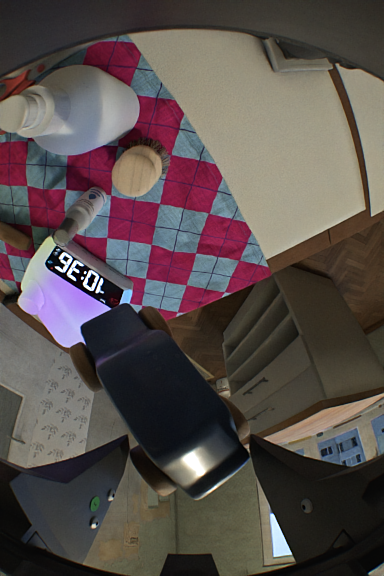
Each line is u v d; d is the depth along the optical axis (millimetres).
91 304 271
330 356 825
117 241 314
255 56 158
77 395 1562
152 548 997
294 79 172
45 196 254
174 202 280
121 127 162
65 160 231
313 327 947
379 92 153
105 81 106
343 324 1054
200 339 1841
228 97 195
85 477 51
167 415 74
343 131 207
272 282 1270
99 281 302
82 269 290
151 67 169
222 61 165
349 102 178
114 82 116
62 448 1161
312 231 311
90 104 106
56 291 240
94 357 110
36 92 73
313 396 691
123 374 82
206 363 2121
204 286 375
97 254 322
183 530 1344
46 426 1162
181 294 386
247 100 196
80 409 1512
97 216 286
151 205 280
